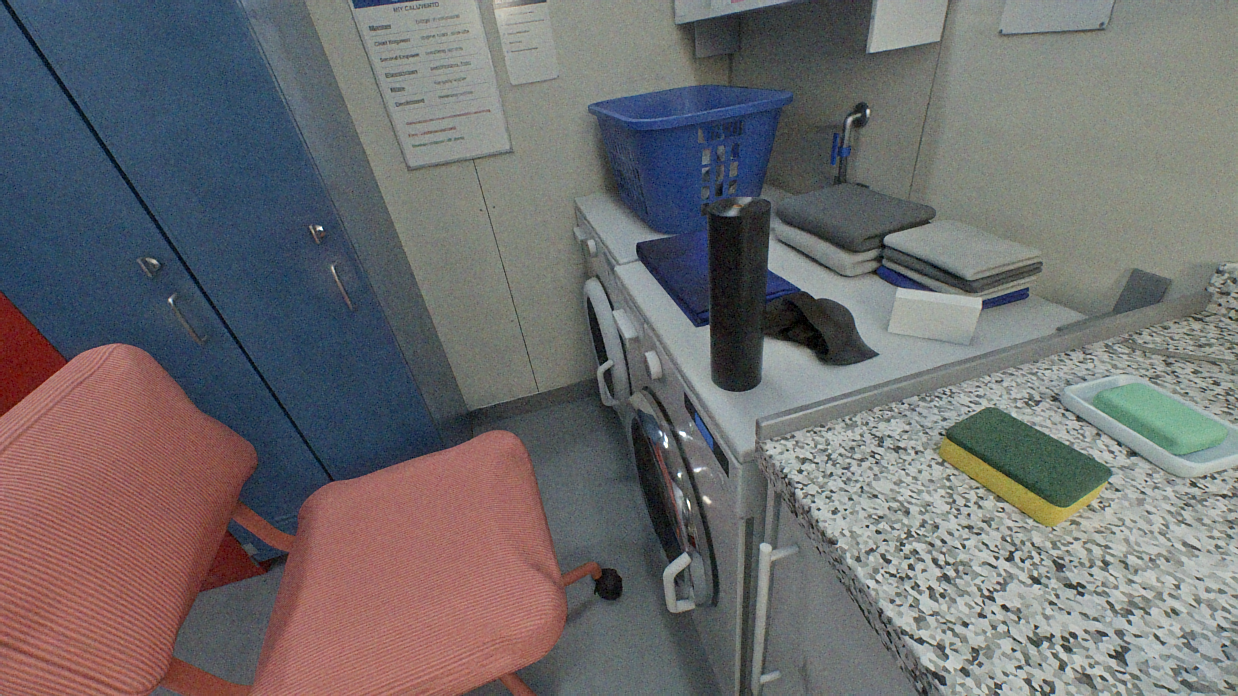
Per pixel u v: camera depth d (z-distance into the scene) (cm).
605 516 153.4
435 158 144.1
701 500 79.8
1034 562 35.4
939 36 82.3
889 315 74.8
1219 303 56.1
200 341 107.0
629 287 95.6
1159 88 57.6
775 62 130.3
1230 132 52.9
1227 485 38.5
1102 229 66.7
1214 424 40.4
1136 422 42.8
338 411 128.5
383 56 128.3
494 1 128.7
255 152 94.6
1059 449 39.6
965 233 77.3
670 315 83.8
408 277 151.9
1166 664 29.2
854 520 40.2
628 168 122.6
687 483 81.3
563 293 179.1
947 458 43.6
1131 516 37.4
